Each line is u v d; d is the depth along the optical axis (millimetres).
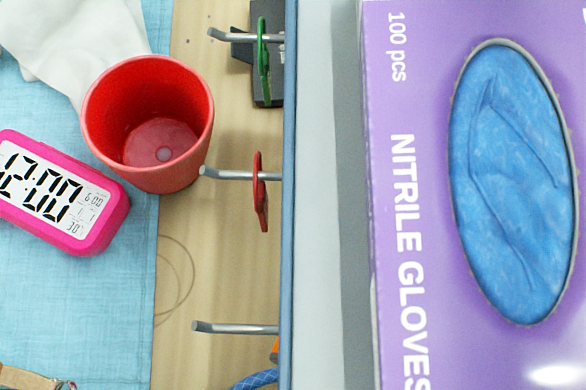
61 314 799
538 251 391
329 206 473
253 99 858
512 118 415
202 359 781
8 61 883
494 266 393
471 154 406
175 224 822
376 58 427
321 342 450
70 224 781
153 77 792
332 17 509
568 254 395
